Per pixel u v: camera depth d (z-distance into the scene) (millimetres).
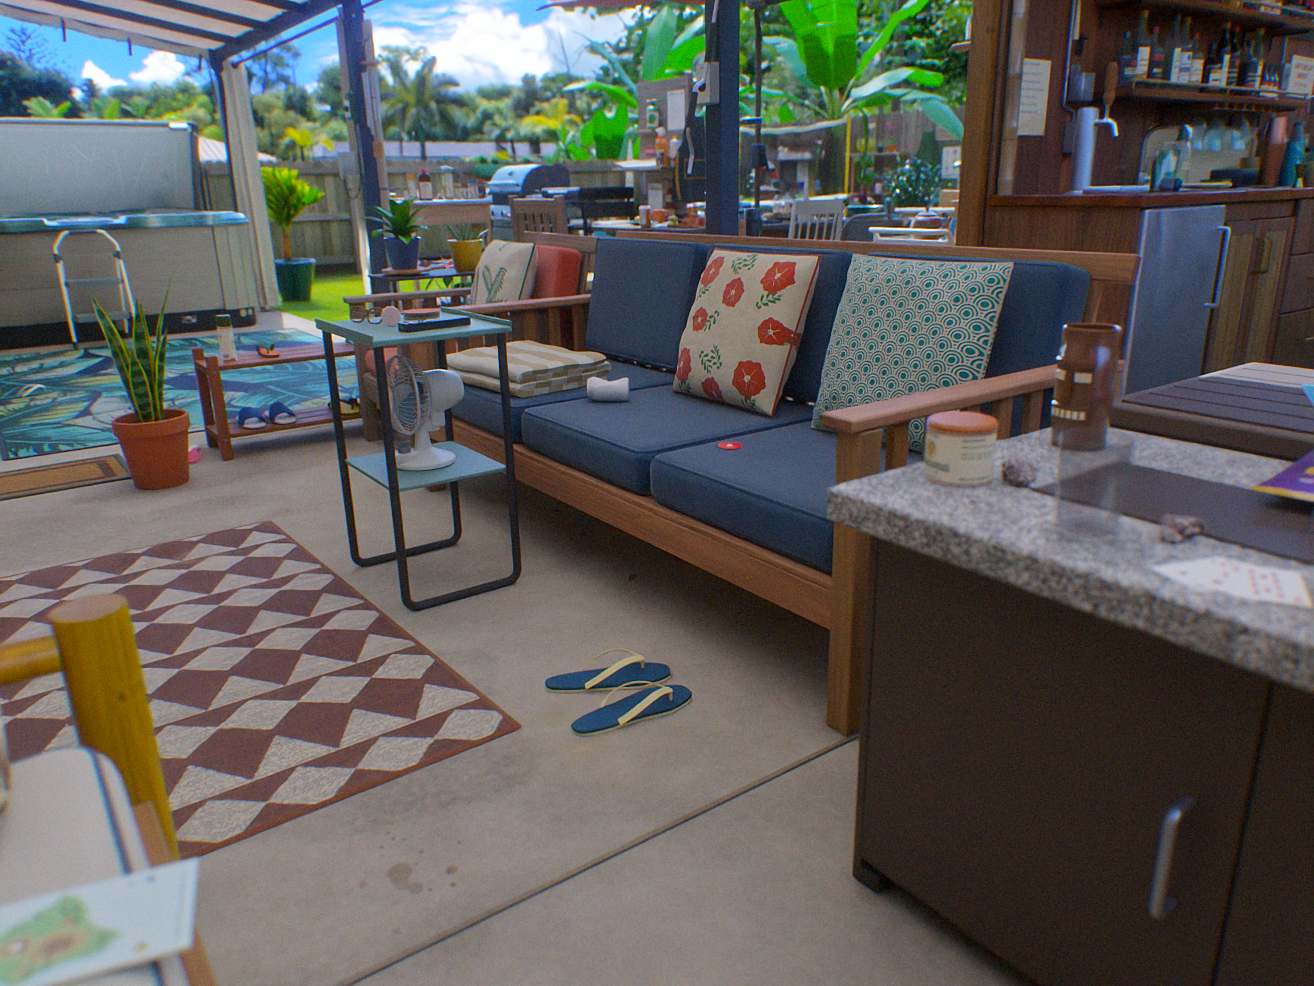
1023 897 1136
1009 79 3486
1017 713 1090
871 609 1250
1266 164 3978
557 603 2335
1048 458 1319
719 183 3077
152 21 6776
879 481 1233
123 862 788
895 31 13859
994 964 1237
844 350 2185
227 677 2001
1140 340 3372
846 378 2173
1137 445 1374
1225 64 4171
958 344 1982
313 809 1569
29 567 2629
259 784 1637
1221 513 1080
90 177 8092
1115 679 982
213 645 2144
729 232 3142
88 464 3605
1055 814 1075
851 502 1186
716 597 2351
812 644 2102
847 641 1695
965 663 1138
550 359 2838
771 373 2420
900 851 1293
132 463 3263
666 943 1282
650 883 1392
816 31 8322
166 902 718
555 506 3044
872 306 2136
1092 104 3853
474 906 1354
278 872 1430
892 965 1238
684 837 1489
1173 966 992
